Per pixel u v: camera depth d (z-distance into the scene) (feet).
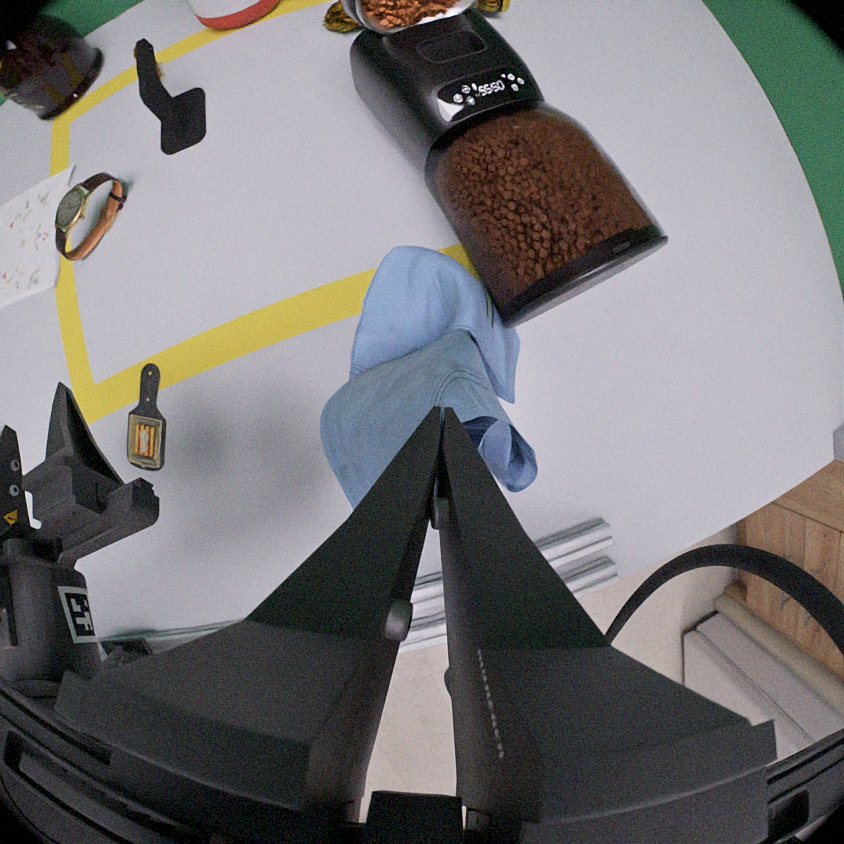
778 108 1.005
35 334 1.058
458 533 0.220
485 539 0.208
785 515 2.988
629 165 1.070
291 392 1.121
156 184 1.025
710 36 0.985
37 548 0.434
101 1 0.729
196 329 1.089
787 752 1.989
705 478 1.196
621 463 1.177
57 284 1.042
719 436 1.182
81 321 1.065
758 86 1.018
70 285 1.046
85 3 0.678
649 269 1.112
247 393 1.116
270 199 1.053
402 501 0.228
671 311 1.129
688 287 1.122
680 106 1.041
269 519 1.159
